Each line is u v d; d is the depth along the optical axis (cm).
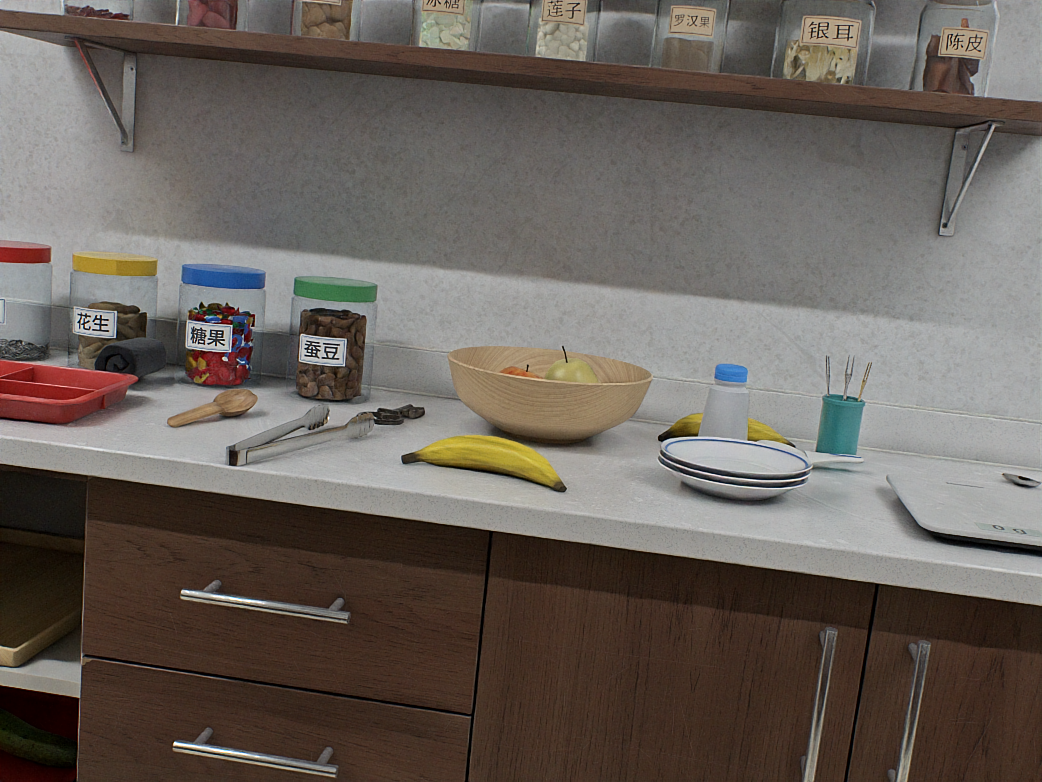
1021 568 105.4
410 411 142.7
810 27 133.2
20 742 147.9
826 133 148.2
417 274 158.2
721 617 110.8
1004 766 109.5
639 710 113.4
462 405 154.3
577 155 152.8
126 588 118.6
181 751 115.9
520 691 114.7
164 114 159.3
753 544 107.2
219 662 118.6
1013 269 147.9
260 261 160.9
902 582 105.9
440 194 156.0
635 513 110.6
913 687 105.1
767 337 153.4
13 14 140.1
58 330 164.8
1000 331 149.3
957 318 149.8
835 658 109.9
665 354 155.5
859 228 149.6
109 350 141.6
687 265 153.2
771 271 151.9
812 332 152.5
